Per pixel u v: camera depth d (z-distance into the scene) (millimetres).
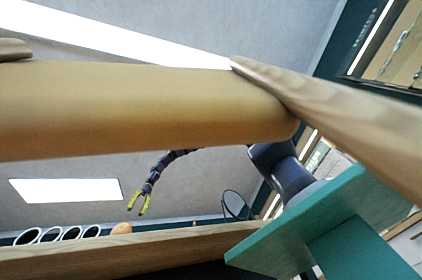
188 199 3397
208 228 438
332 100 68
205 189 3338
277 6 1769
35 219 2711
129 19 1543
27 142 74
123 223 438
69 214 2831
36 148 77
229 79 164
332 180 155
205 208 3750
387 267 163
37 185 2312
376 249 175
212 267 524
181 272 492
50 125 74
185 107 89
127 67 192
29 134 73
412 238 994
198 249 464
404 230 1063
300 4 1811
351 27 1769
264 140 113
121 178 2642
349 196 164
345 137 61
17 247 309
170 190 3098
